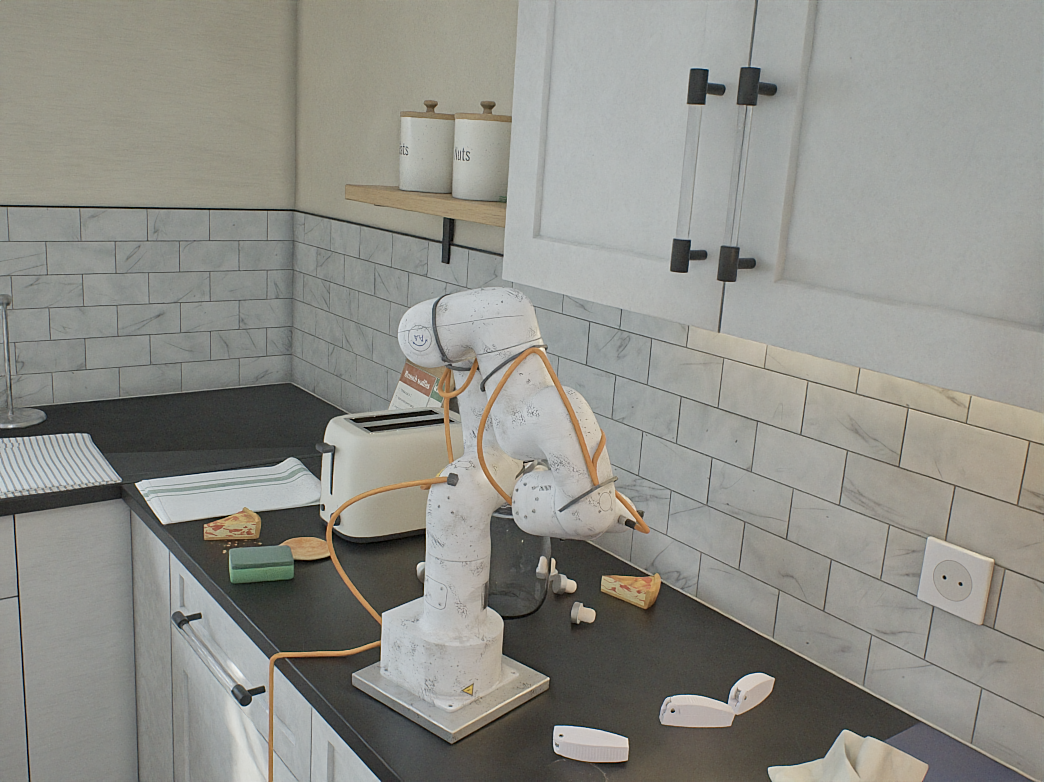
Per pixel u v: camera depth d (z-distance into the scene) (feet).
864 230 2.950
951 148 2.712
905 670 4.236
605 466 3.688
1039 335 2.546
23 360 7.701
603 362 5.613
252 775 5.112
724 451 4.946
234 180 8.380
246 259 8.572
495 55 6.203
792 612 4.695
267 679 4.819
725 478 4.957
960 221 2.711
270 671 4.413
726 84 3.288
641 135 3.656
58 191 7.598
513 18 6.025
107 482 6.270
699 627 4.890
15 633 6.183
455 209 5.535
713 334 4.933
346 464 5.519
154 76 7.818
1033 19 2.510
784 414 4.627
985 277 2.669
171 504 5.941
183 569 5.652
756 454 4.784
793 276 3.170
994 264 2.646
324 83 8.080
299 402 8.441
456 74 6.563
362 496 4.003
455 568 3.936
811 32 3.028
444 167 6.164
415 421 5.842
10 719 6.287
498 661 4.099
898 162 2.842
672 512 5.278
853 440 4.340
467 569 3.946
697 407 5.064
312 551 5.403
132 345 8.167
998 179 2.617
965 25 2.651
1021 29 2.535
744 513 4.878
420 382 6.787
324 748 4.288
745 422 4.820
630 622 4.894
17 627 6.182
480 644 3.973
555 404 3.609
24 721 6.342
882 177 2.887
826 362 4.415
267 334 8.844
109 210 7.823
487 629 4.077
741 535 4.905
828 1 2.977
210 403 8.233
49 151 7.499
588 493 3.587
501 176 5.680
